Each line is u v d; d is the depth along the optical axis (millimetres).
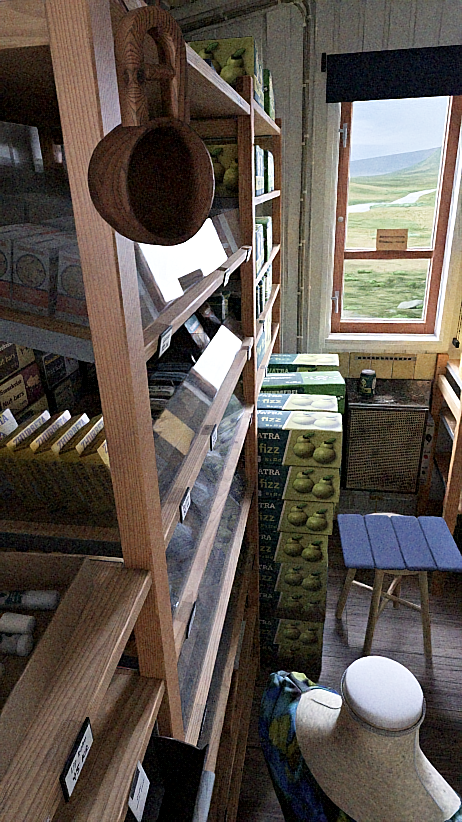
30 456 601
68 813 471
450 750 1553
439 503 2447
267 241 1562
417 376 2251
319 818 881
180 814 542
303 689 1028
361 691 824
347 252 2172
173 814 560
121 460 484
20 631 445
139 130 326
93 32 351
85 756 379
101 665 427
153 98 853
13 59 561
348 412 2170
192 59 619
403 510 2548
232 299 1353
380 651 1887
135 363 458
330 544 2448
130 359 445
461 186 1940
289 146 1983
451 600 2100
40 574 506
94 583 516
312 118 1927
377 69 1782
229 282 1302
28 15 360
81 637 455
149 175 398
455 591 2144
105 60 372
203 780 541
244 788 1476
